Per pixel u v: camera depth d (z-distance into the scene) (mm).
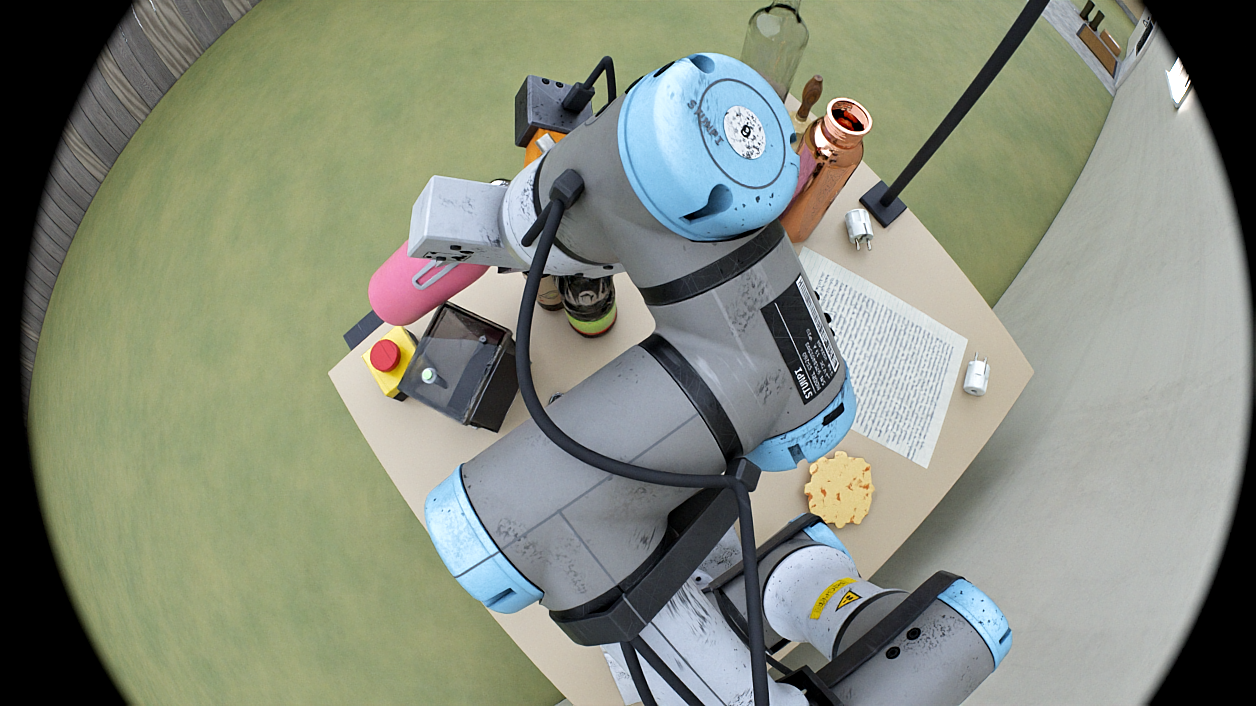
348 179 1727
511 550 173
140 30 1164
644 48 1866
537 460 182
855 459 641
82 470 1401
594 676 592
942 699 192
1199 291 387
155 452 1469
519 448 187
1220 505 154
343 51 1899
